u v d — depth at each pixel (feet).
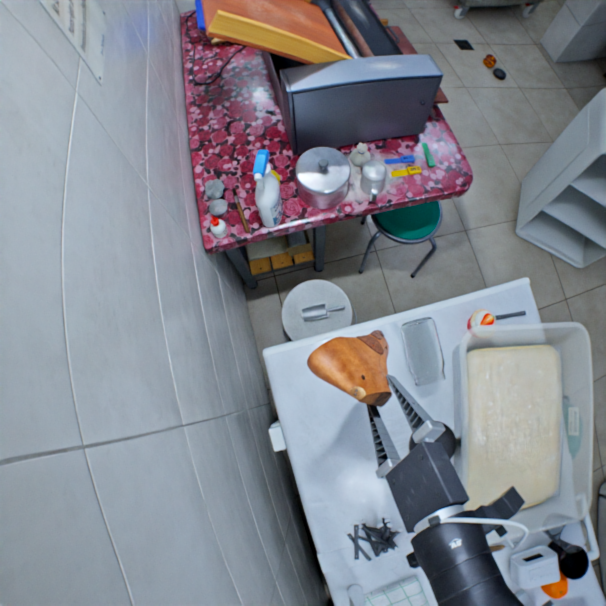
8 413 0.640
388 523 2.230
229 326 3.856
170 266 2.300
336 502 2.416
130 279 1.616
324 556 2.321
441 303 2.719
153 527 1.128
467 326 2.668
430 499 1.088
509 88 6.872
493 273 5.872
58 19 1.124
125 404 1.273
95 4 1.484
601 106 3.484
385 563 2.300
